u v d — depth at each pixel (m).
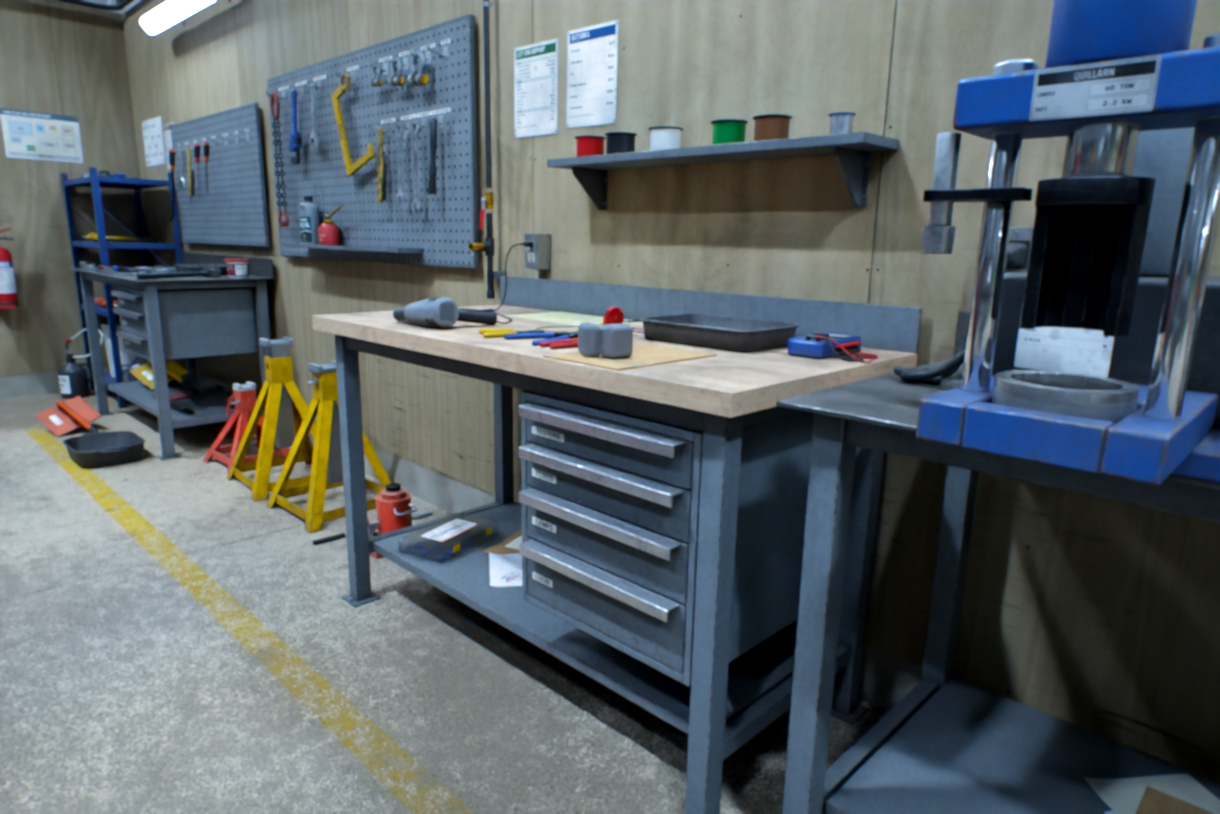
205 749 1.710
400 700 1.904
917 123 1.646
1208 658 1.417
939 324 1.674
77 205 5.279
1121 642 1.514
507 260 2.698
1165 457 0.667
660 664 1.483
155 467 3.737
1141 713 1.508
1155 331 0.920
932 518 1.749
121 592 2.442
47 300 5.249
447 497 3.208
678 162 2.041
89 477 3.566
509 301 2.672
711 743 1.423
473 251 2.764
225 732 1.769
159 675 1.991
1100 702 1.557
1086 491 0.924
